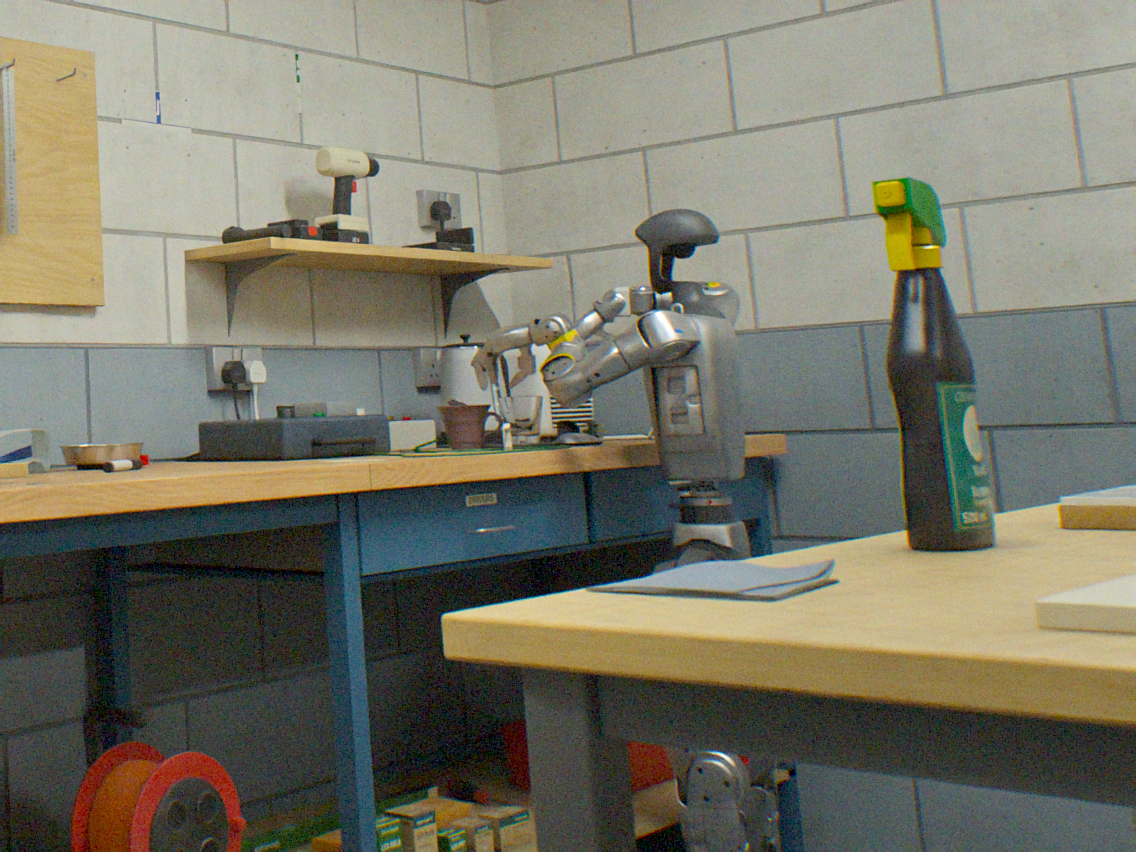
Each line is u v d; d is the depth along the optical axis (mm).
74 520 2098
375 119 3698
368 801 2399
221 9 3390
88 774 2425
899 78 3302
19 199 2896
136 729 2931
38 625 2813
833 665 720
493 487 2727
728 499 2741
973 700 676
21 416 2858
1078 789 678
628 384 3708
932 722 724
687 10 3670
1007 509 3086
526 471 2720
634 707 833
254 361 3223
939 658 687
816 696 763
